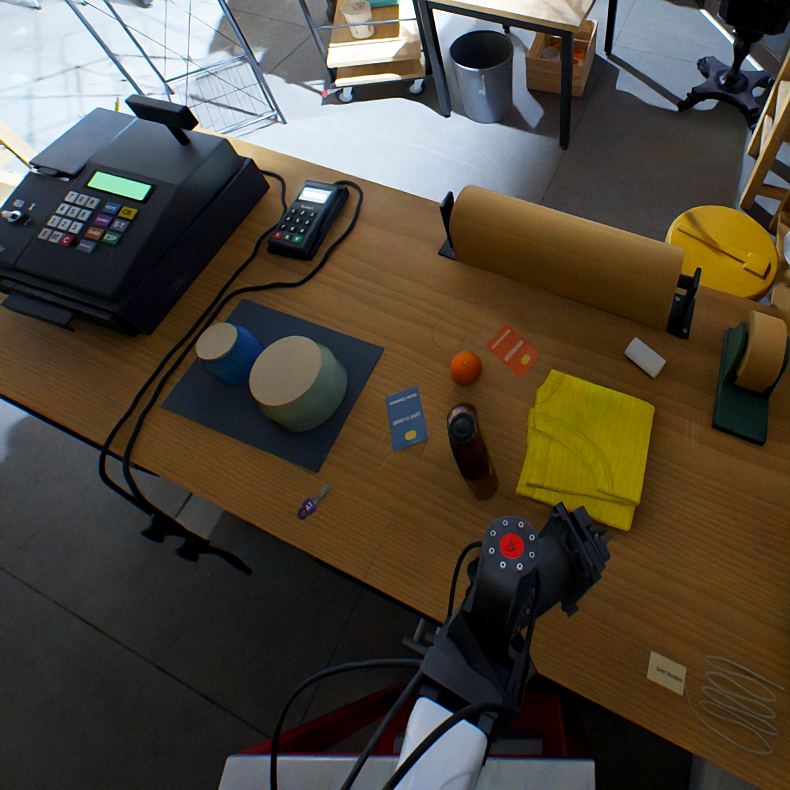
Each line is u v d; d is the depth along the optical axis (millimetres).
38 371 878
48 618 1369
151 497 833
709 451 799
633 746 1221
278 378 774
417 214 1090
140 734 1234
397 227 1068
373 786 600
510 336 916
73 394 854
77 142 984
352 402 842
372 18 2643
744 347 808
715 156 2433
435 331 924
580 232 858
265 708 1262
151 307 902
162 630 1354
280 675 1299
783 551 719
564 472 770
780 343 771
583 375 874
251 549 1465
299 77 2806
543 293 972
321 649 1330
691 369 880
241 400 844
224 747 1220
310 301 961
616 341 912
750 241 1661
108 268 856
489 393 855
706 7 3190
